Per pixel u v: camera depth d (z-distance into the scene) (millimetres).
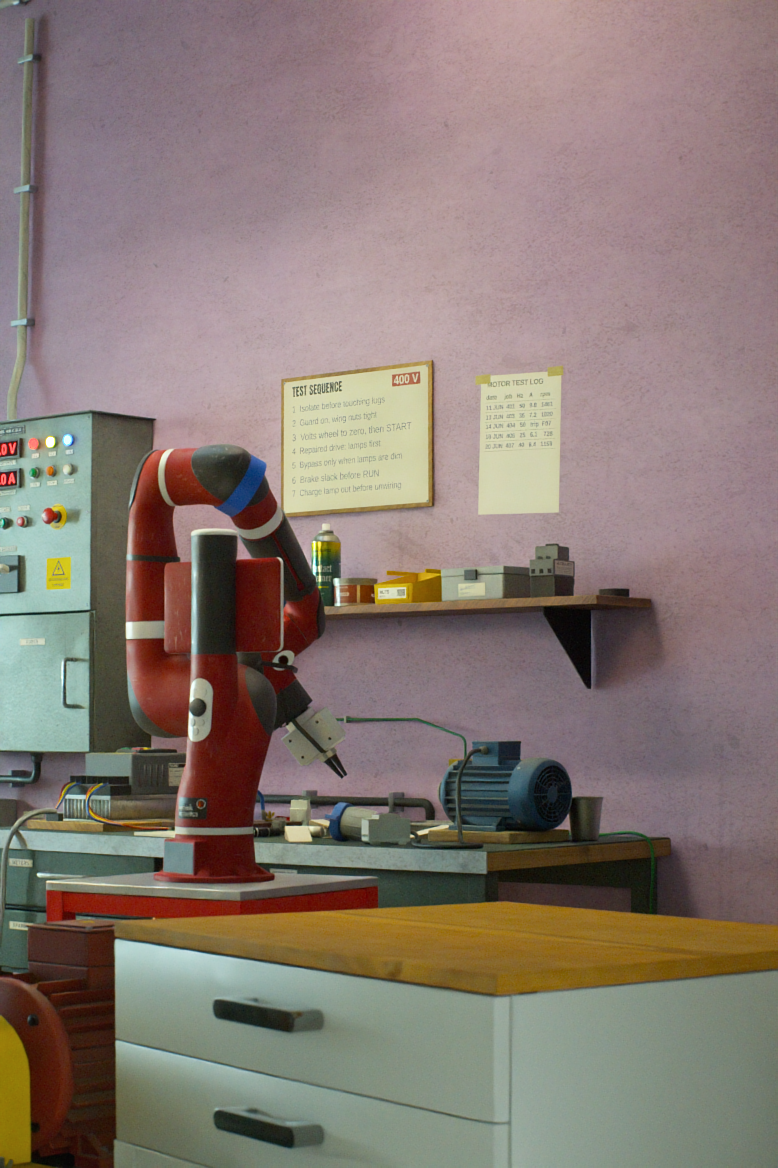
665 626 4739
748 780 4596
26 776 5784
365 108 5320
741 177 4675
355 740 5241
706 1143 2412
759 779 4580
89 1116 3083
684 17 4779
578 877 4768
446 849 4295
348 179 5342
